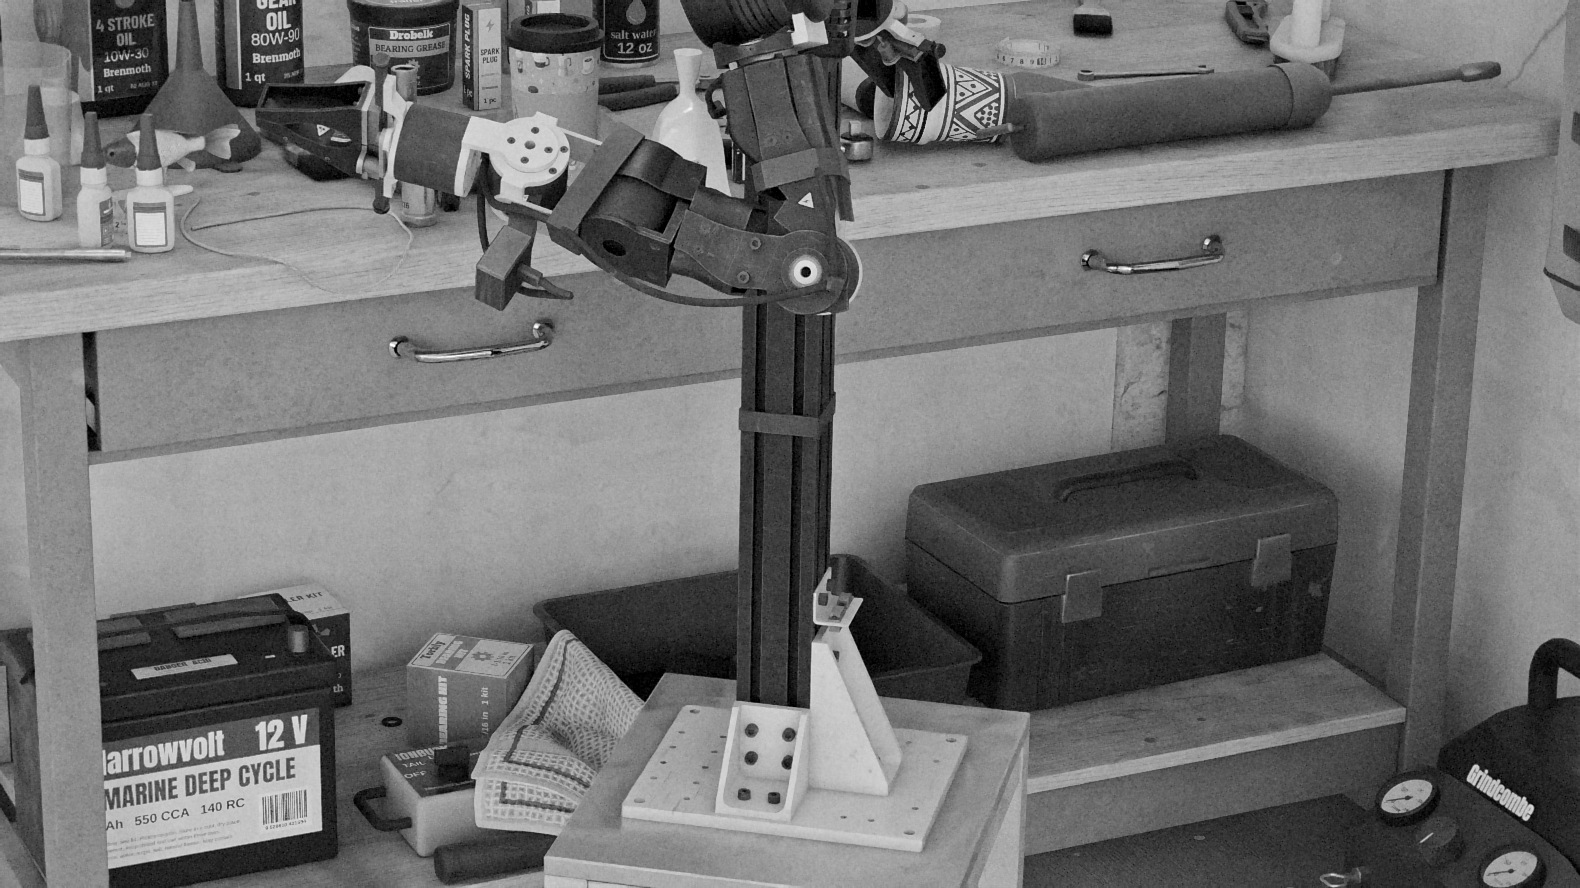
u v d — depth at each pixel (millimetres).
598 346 3156
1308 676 3751
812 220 2557
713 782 2939
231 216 3066
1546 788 3210
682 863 2826
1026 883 3845
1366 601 3971
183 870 3257
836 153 2563
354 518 3716
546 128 2599
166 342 2984
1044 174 3236
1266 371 4096
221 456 3632
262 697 3239
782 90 2557
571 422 3788
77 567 3016
